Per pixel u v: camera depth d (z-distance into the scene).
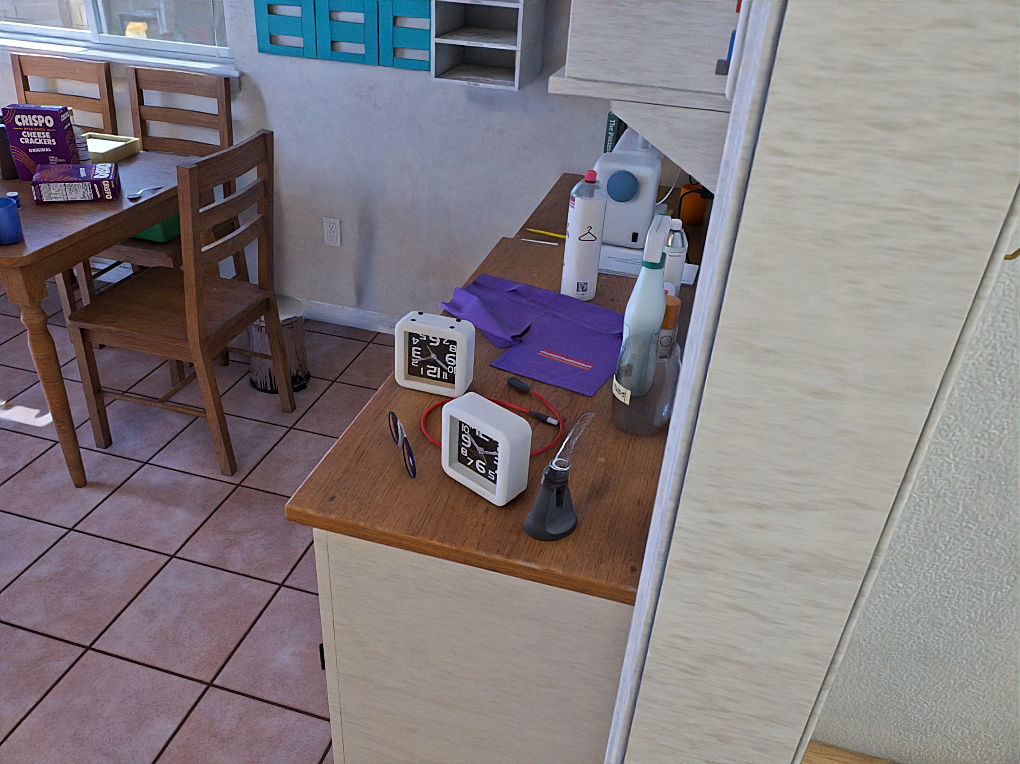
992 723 1.125
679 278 1.460
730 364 0.535
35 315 2.056
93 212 2.198
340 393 2.863
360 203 3.026
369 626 1.050
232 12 2.801
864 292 0.488
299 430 2.659
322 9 2.686
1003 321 0.857
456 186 2.885
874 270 0.480
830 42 0.428
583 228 1.434
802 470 0.559
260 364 2.789
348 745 1.199
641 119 0.985
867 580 0.595
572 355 1.328
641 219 1.886
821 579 0.600
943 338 0.488
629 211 1.884
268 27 2.768
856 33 0.423
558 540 0.945
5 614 1.938
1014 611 1.027
